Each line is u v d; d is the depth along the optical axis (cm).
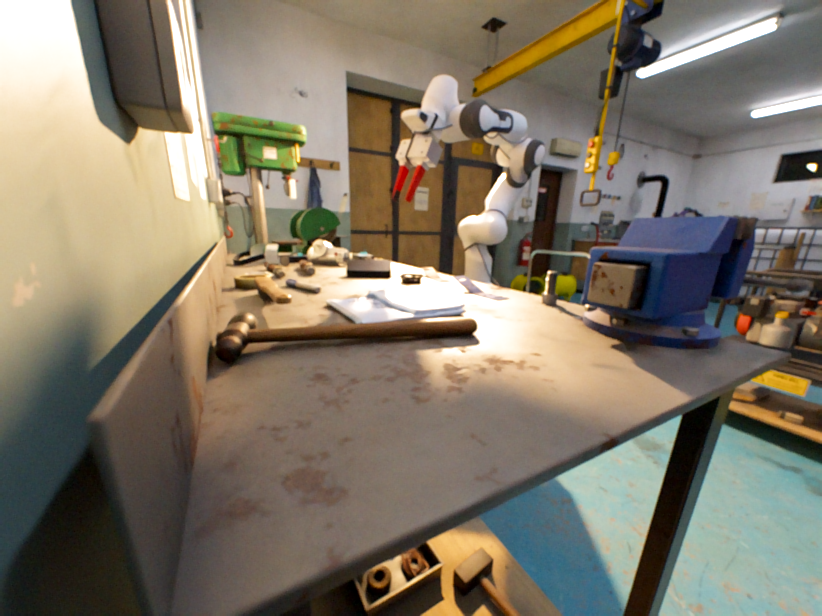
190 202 66.1
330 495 17.3
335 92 333.9
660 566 53.2
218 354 32.1
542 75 418.7
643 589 56.1
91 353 16.1
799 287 45.0
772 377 156.7
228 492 17.3
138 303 24.5
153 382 13.2
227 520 15.7
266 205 330.4
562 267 576.6
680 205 707.2
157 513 11.6
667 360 37.3
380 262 98.1
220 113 172.3
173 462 14.6
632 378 32.3
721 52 357.0
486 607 73.8
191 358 22.6
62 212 15.1
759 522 119.7
